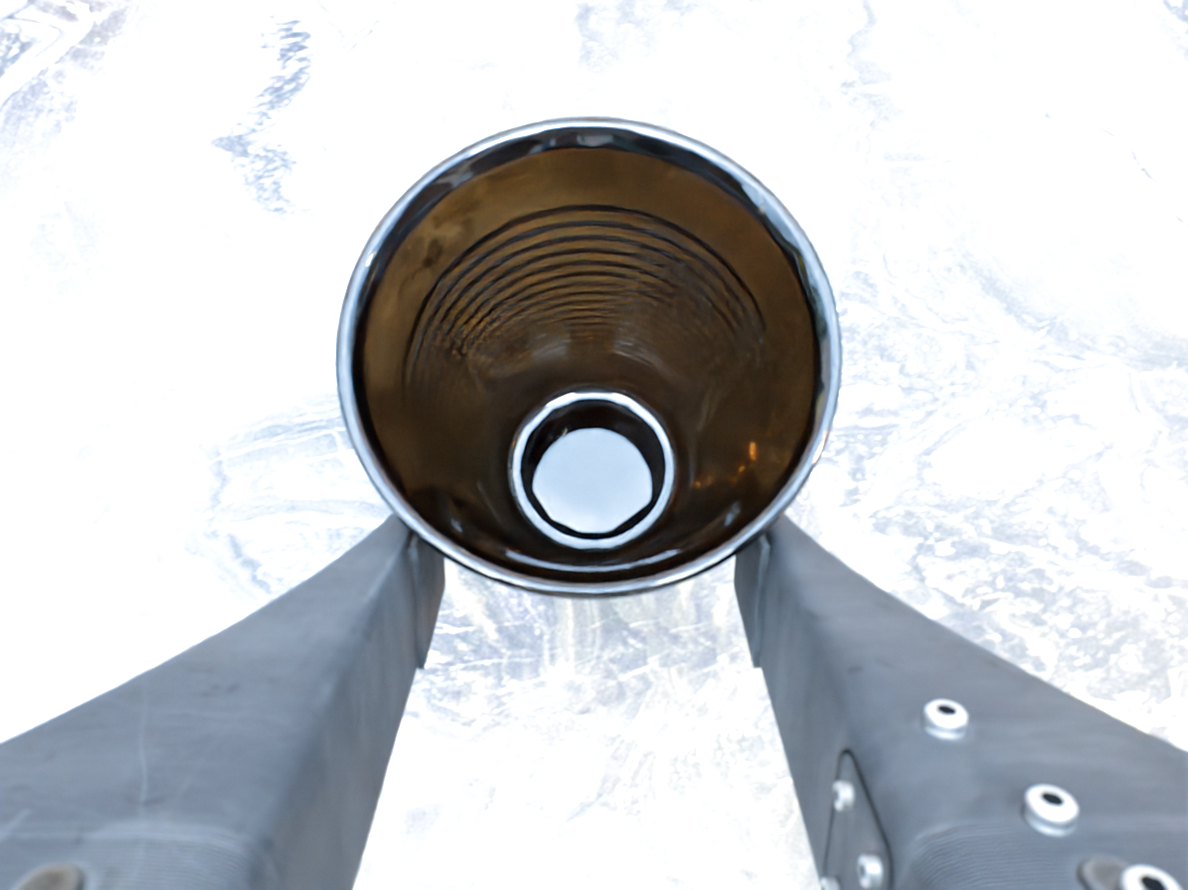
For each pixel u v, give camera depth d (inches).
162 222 8.76
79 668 7.86
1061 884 2.62
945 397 8.54
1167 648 8.08
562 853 7.62
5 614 7.95
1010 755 3.17
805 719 4.14
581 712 7.87
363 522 8.18
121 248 8.70
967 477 8.38
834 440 8.43
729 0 9.41
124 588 8.02
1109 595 8.17
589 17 9.33
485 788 7.72
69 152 8.90
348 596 4.27
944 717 3.26
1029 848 2.75
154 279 8.64
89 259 8.67
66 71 9.08
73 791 2.93
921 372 8.59
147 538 8.11
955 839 2.81
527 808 7.69
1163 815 2.88
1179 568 8.24
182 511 8.17
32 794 2.91
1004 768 3.10
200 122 8.99
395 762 7.75
